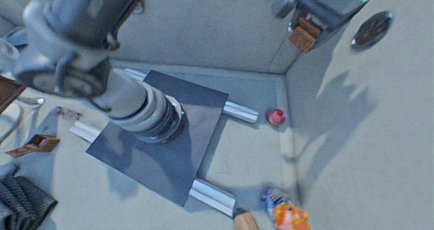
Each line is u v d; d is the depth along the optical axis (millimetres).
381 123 186
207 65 568
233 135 431
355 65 235
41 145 407
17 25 816
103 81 171
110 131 408
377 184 182
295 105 427
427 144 142
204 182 357
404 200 154
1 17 761
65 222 342
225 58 510
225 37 419
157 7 360
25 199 343
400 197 158
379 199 178
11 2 416
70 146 438
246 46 440
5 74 615
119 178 386
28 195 360
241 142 419
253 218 301
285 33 376
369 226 185
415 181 147
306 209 318
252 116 417
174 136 376
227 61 524
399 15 180
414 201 146
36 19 105
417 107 152
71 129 423
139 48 530
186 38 446
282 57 462
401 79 170
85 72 146
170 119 337
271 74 547
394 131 170
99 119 481
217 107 431
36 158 424
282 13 179
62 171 402
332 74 286
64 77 138
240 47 448
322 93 310
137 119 247
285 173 374
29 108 519
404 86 166
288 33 374
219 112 423
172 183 334
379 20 203
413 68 160
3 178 362
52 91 149
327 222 255
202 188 331
